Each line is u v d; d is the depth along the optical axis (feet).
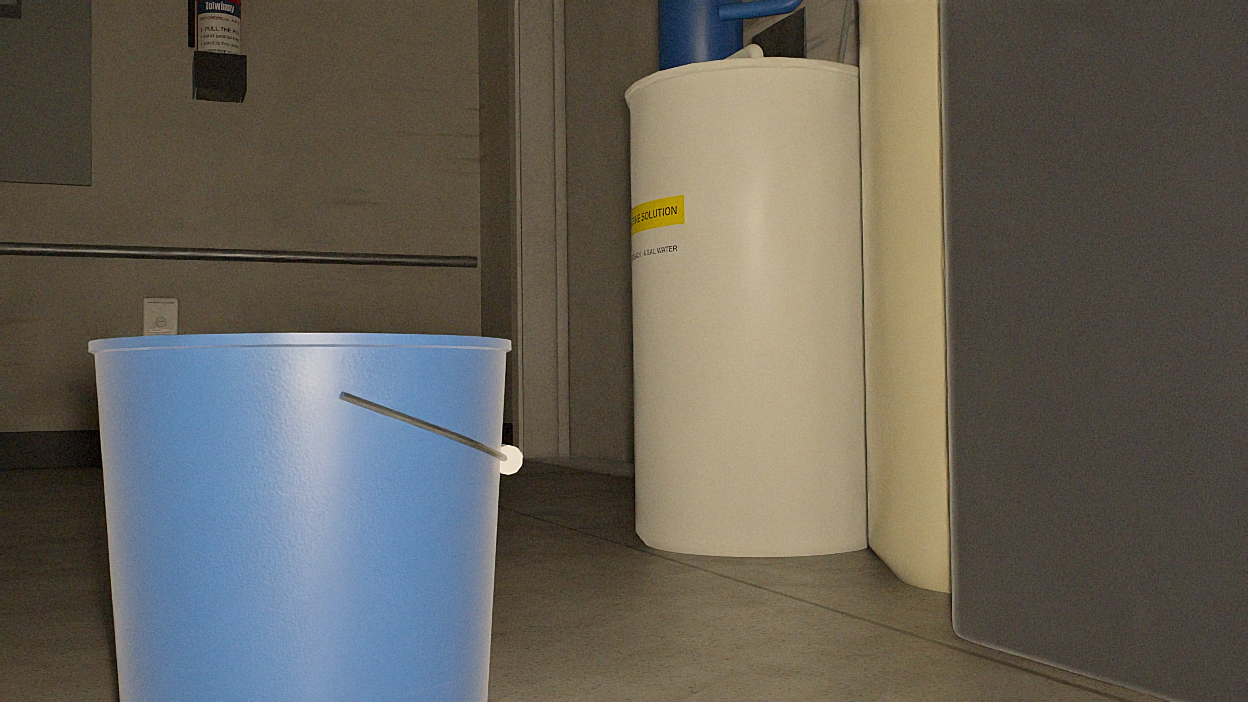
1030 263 2.422
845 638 2.685
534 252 9.894
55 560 4.145
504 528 4.926
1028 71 2.426
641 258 4.266
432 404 1.869
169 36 10.085
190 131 10.127
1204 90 2.024
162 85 10.052
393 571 1.832
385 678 1.830
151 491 1.800
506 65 10.261
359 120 10.676
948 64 2.668
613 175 8.999
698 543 4.032
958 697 2.165
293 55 10.472
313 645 1.780
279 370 1.756
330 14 10.605
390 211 10.759
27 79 9.605
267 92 10.378
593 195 9.399
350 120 10.645
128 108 9.945
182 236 10.078
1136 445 2.165
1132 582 2.174
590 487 6.937
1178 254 2.076
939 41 3.201
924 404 3.224
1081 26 2.289
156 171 10.014
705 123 4.046
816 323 4.010
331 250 10.548
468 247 11.026
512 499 6.238
